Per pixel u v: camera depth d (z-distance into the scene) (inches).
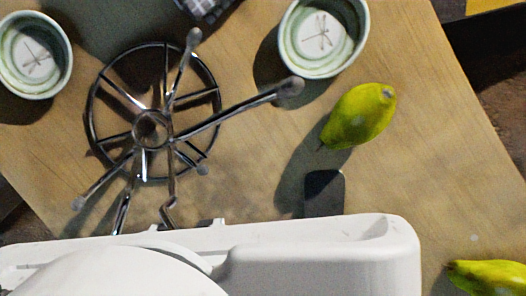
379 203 25.13
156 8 22.36
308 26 22.07
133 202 25.68
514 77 52.23
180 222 25.96
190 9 20.19
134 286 4.53
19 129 24.58
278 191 25.12
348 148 24.21
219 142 24.35
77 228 26.36
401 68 22.86
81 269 4.88
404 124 23.71
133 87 23.60
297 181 24.89
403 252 6.13
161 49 22.95
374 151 24.21
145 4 22.32
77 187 25.52
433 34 22.37
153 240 7.18
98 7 22.46
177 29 22.62
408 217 25.33
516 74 52.14
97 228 26.30
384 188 24.84
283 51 21.99
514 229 25.34
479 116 23.50
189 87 23.48
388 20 22.21
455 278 25.35
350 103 21.32
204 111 23.85
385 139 23.99
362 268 6.09
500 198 24.81
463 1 39.40
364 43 21.72
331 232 7.81
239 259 6.43
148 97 23.73
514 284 23.53
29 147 24.88
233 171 24.84
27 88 23.36
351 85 23.18
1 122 24.50
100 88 23.69
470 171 24.39
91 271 4.79
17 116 24.36
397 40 22.47
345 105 21.51
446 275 26.36
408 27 22.29
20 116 24.35
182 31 22.64
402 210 25.21
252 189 25.14
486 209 25.03
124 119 24.15
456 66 22.79
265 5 22.14
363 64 22.85
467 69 52.00
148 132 24.33
